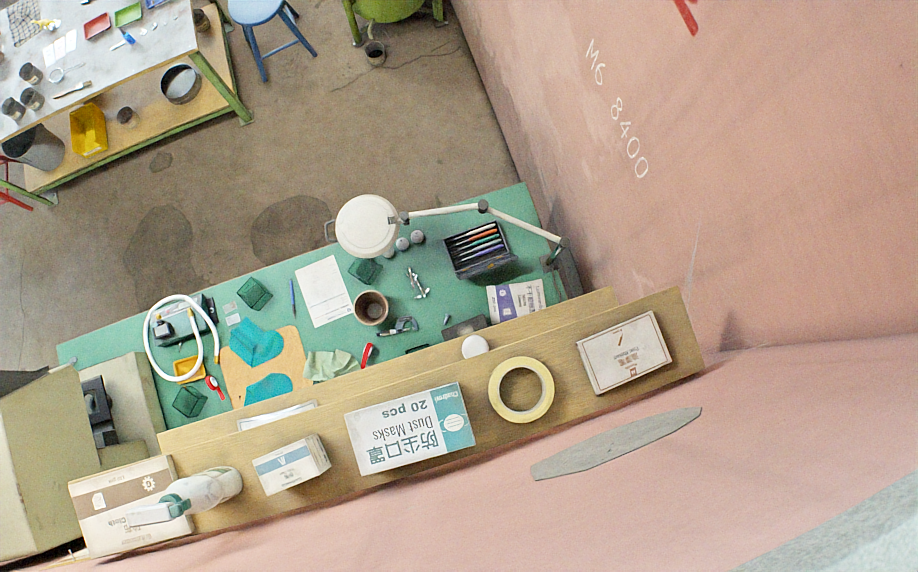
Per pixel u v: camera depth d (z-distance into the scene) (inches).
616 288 71.72
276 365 72.87
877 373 19.97
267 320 73.86
